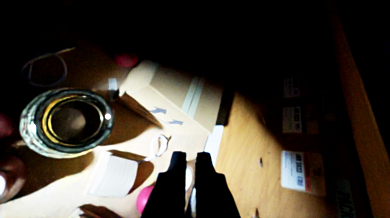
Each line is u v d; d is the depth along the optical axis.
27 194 0.303
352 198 0.352
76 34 0.398
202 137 0.746
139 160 0.488
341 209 0.352
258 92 0.708
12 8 0.318
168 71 0.363
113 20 0.478
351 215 0.339
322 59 0.609
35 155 0.318
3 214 0.279
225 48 1.044
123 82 0.468
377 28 0.600
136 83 0.375
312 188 0.387
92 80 0.414
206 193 0.069
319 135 0.464
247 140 0.598
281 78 0.676
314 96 0.542
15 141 0.300
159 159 0.545
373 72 0.226
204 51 0.490
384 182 0.194
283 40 0.816
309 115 0.494
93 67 0.420
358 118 0.289
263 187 0.472
